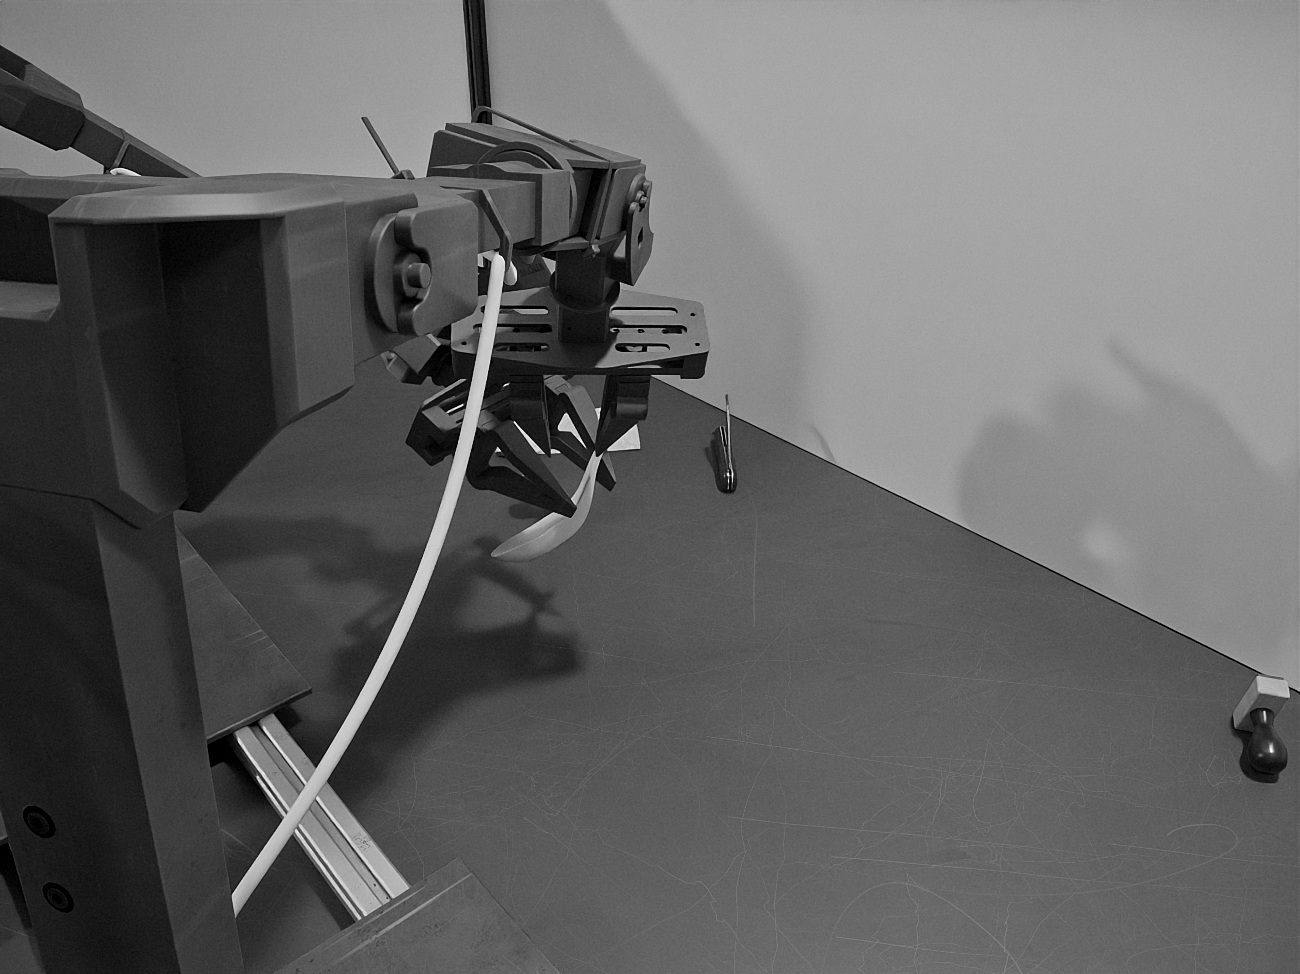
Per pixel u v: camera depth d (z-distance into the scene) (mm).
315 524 938
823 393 1016
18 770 199
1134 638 800
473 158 410
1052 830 636
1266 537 725
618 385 599
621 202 479
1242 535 738
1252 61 623
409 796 659
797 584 862
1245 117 638
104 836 200
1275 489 708
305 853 618
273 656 723
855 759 690
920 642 797
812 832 636
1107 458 802
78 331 159
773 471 1027
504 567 881
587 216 461
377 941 527
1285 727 712
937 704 736
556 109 1178
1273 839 626
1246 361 693
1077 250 760
